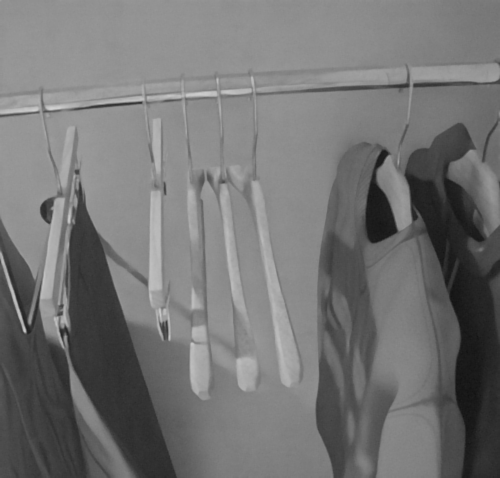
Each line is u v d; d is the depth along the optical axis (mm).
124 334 1060
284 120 1027
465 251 766
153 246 638
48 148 668
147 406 1175
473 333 779
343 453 1051
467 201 846
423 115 1042
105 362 840
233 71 972
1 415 819
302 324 1284
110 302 1001
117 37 924
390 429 665
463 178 802
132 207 1093
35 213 1082
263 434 1474
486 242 714
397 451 661
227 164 1063
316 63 976
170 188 1079
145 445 1202
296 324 1282
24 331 828
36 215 1084
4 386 839
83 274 801
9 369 886
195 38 937
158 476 1277
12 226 1092
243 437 1474
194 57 954
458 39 971
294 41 953
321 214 1137
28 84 951
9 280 778
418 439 634
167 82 655
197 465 1522
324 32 949
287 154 1063
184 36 934
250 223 1134
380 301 726
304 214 1134
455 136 836
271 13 925
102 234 1119
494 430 733
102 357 824
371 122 1042
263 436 1478
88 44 926
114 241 1130
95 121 997
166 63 955
